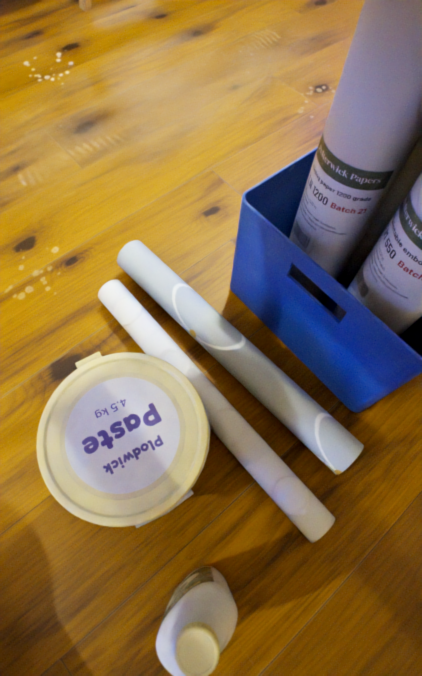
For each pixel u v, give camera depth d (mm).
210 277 754
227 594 389
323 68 1083
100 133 927
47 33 1126
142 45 1105
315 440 573
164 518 566
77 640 493
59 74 1032
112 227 800
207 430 452
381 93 331
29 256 761
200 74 1047
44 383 649
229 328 643
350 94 353
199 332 647
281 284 573
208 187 858
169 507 414
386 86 324
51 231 790
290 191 618
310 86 1041
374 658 495
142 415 459
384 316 499
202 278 752
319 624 512
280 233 502
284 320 632
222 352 630
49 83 1012
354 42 331
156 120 954
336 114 383
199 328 646
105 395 468
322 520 527
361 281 506
